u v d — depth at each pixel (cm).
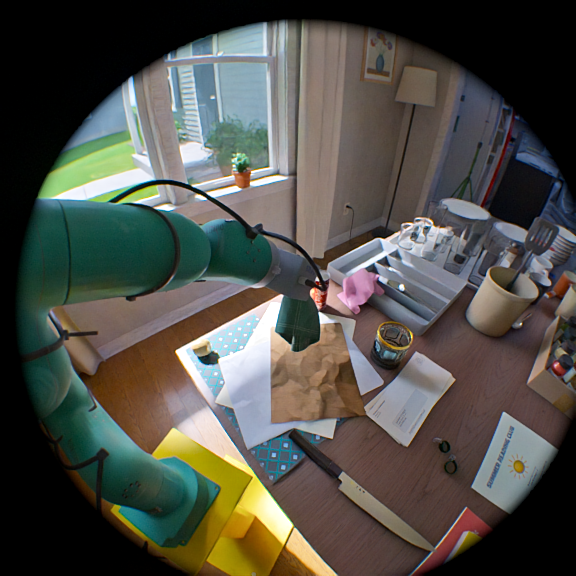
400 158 236.1
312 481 45.4
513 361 65.9
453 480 45.1
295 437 49.3
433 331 73.5
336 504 42.6
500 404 56.6
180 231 21.2
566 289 83.2
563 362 52.6
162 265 20.2
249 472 107.7
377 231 273.7
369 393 58.9
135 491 26.4
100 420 29.3
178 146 122.3
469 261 102.0
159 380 140.0
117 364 145.7
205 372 61.3
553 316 79.7
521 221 299.0
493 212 321.8
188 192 140.0
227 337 69.4
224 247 27.9
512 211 302.3
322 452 49.3
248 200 161.2
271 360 63.9
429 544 36.4
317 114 145.7
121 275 17.6
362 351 67.6
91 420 28.5
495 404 56.7
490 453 48.3
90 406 30.5
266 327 72.3
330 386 59.4
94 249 15.2
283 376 60.9
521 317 78.8
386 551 36.9
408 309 79.3
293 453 48.8
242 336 69.8
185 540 38.8
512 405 56.3
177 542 37.7
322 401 56.6
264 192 164.1
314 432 51.8
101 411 31.3
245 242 29.5
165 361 149.4
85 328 131.4
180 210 130.8
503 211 311.2
